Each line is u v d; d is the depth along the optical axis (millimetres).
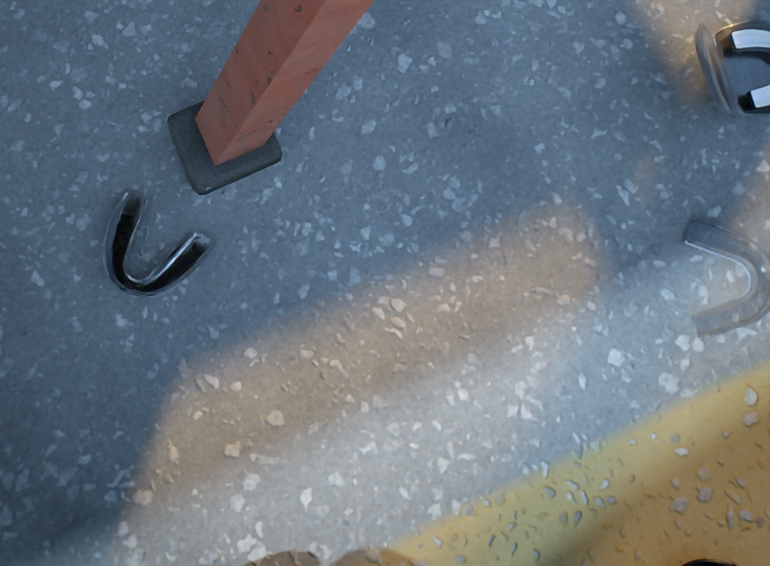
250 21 559
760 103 713
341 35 535
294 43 517
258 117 618
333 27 516
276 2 522
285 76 561
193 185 688
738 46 722
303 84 592
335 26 516
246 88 594
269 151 692
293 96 608
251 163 690
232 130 635
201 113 678
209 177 687
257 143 680
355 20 521
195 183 687
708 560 637
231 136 640
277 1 521
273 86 569
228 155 676
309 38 515
